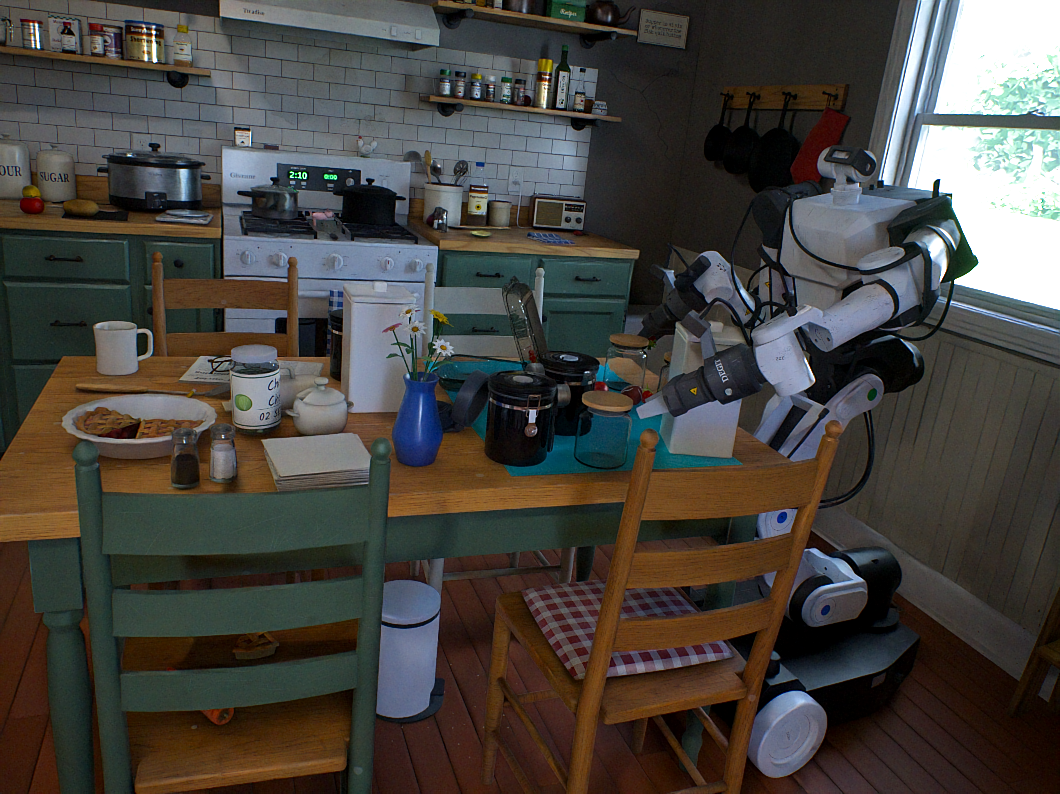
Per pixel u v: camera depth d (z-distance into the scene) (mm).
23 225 2654
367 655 1134
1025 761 2018
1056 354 2232
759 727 1820
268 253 2927
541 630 1553
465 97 3524
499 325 3324
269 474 1356
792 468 1263
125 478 1290
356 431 1578
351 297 1603
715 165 3778
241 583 2448
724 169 3711
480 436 1616
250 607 1042
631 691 1407
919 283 1447
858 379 1886
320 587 1068
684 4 3801
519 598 1652
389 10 3049
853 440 2976
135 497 951
